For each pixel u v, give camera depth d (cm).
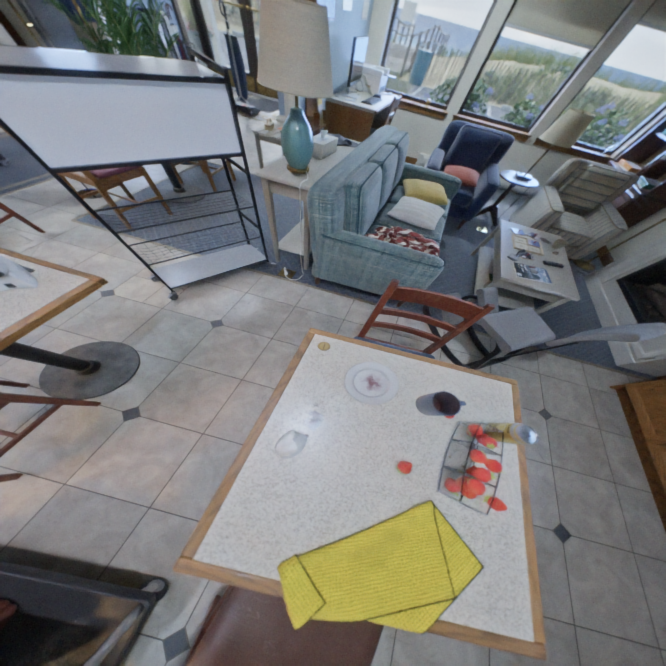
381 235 153.2
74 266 158.2
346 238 129.9
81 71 64.6
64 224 178.3
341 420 60.1
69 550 86.9
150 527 93.6
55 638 67.5
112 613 71.5
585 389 167.0
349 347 72.9
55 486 96.0
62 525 90.2
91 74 65.9
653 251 197.6
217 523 45.5
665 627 100.9
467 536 50.6
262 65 86.8
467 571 47.1
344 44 221.6
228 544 44.1
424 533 49.3
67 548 87.1
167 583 86.1
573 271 255.9
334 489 51.6
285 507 48.5
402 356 74.1
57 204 189.4
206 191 232.7
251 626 54.7
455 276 217.9
